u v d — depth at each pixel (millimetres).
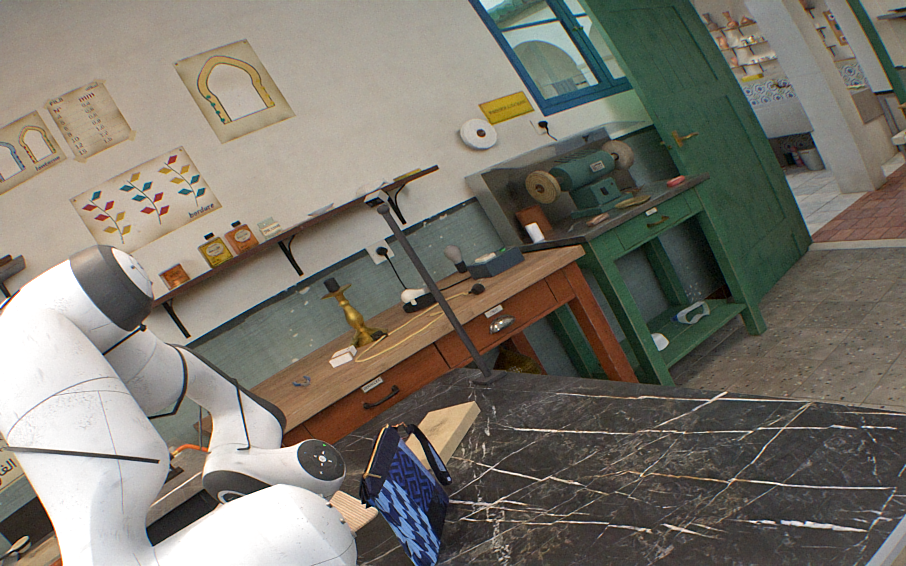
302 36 2125
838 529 735
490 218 2640
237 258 1955
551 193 2480
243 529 465
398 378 1944
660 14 2827
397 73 2359
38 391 440
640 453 1082
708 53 3071
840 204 4316
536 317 2167
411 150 2454
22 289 534
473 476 1250
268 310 2274
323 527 482
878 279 2964
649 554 853
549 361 2937
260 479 880
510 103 2644
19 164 1709
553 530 993
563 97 2826
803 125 5158
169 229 2038
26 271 1806
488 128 2553
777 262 3447
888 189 4230
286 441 1795
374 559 1127
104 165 1872
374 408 1918
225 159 2091
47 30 1615
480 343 2071
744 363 2794
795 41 3793
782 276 3501
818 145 5249
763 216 3360
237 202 2146
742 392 2591
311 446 904
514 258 2274
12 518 1742
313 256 2327
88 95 1775
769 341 2877
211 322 2174
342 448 1667
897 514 706
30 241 1793
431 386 1807
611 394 1318
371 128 2351
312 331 2371
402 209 2477
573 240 2364
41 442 438
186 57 1922
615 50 2588
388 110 2372
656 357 2610
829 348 2591
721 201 3084
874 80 3265
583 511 1005
